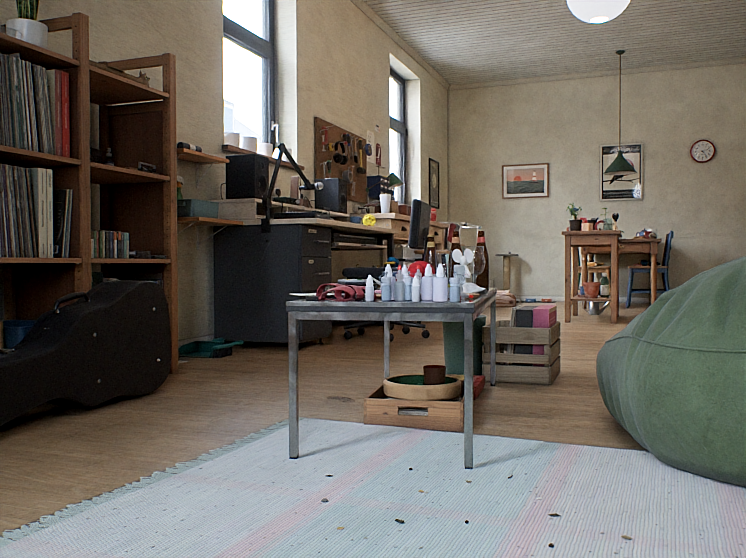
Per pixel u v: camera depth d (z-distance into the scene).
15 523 1.338
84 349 2.314
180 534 1.267
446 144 9.484
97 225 3.329
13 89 2.400
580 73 8.885
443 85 9.294
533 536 1.252
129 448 1.884
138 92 3.052
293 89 5.290
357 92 6.441
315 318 1.738
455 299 1.684
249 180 4.097
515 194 9.229
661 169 8.619
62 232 2.630
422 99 8.409
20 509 1.415
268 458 1.763
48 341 2.235
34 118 2.484
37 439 1.985
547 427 2.107
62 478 1.620
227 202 4.132
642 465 1.689
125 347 2.511
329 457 1.770
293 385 1.753
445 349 3.101
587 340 4.494
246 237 4.096
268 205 4.034
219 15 4.301
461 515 1.358
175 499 1.457
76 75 2.647
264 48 5.158
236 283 4.125
